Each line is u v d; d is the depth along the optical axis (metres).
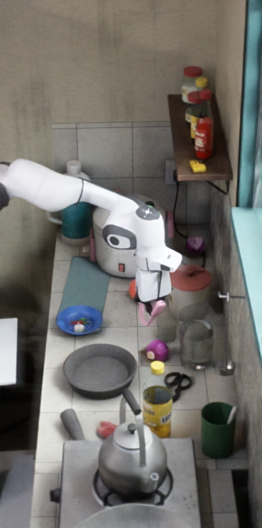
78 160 3.482
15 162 2.749
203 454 2.614
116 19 3.207
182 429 2.698
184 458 2.473
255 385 2.405
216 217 3.328
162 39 3.248
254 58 2.520
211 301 3.213
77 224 3.468
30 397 4.038
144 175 3.520
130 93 3.352
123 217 2.733
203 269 3.127
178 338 3.047
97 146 3.453
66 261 3.430
